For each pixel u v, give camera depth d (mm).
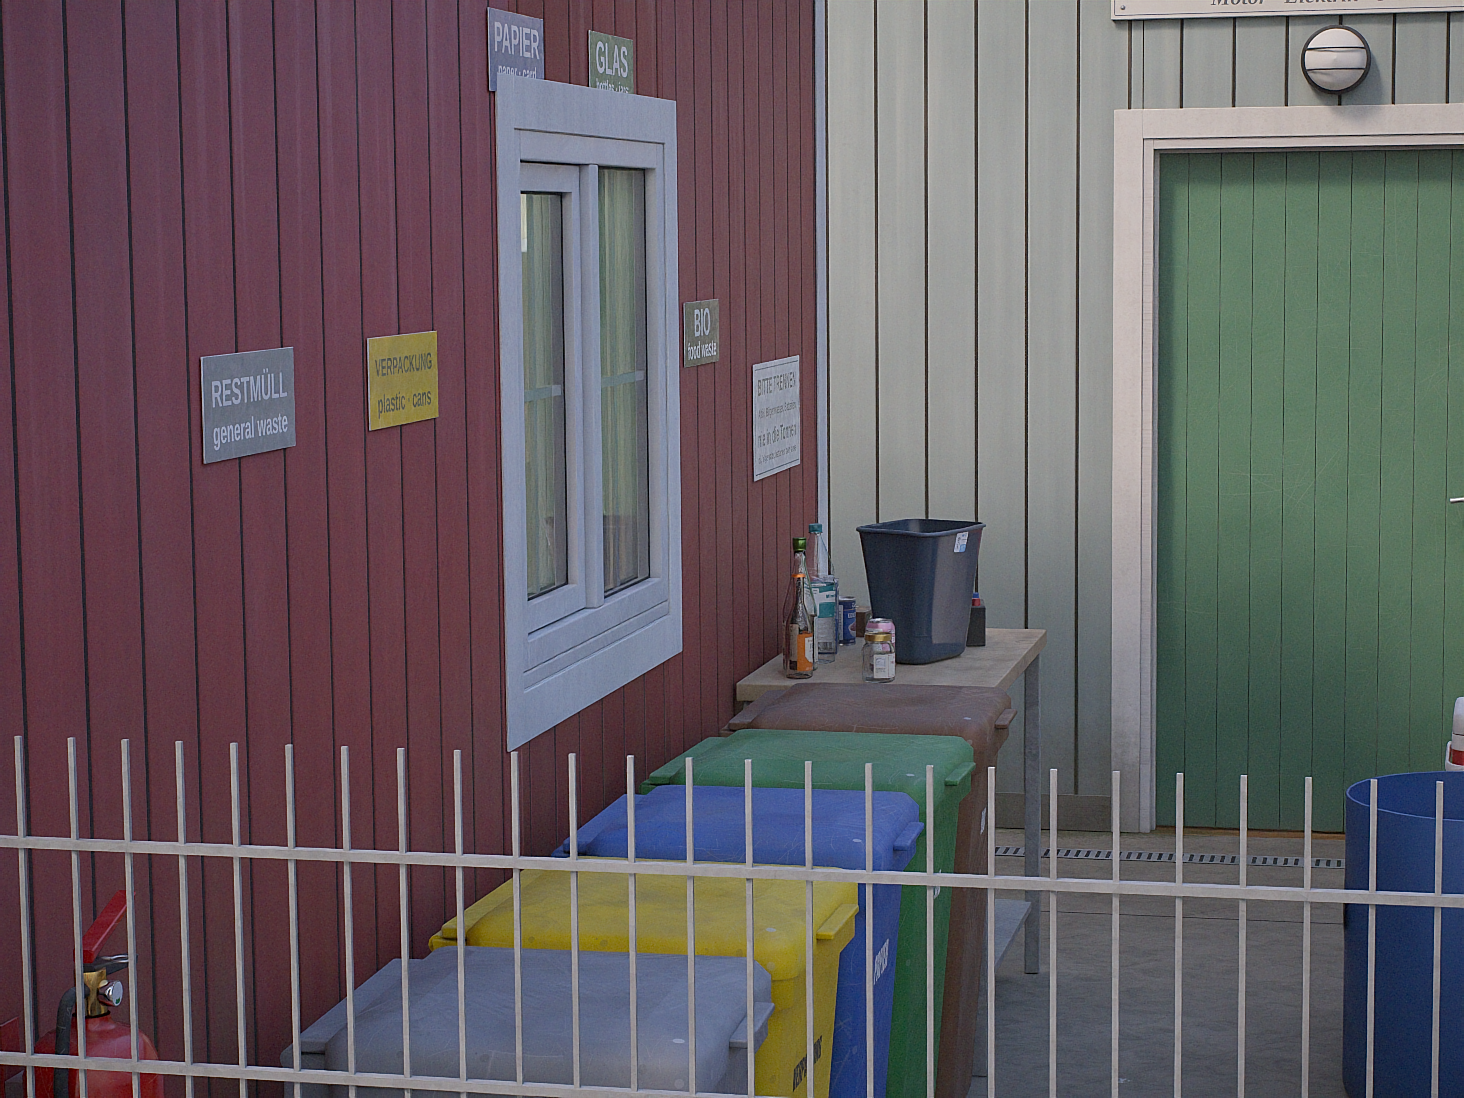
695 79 6016
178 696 3539
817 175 7220
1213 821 8957
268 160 3791
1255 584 8851
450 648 4538
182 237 3534
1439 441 8684
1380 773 8828
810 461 7219
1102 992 7085
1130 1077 6378
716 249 6219
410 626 4354
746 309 6506
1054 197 8784
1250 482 8824
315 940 3995
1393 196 8638
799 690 6104
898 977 5211
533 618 5031
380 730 4235
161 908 3500
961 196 8848
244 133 3712
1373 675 8801
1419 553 8732
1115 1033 2433
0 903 3100
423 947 4434
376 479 4202
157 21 3452
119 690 3378
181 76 3522
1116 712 8904
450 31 4494
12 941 3128
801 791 4979
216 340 3635
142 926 3449
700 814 4793
